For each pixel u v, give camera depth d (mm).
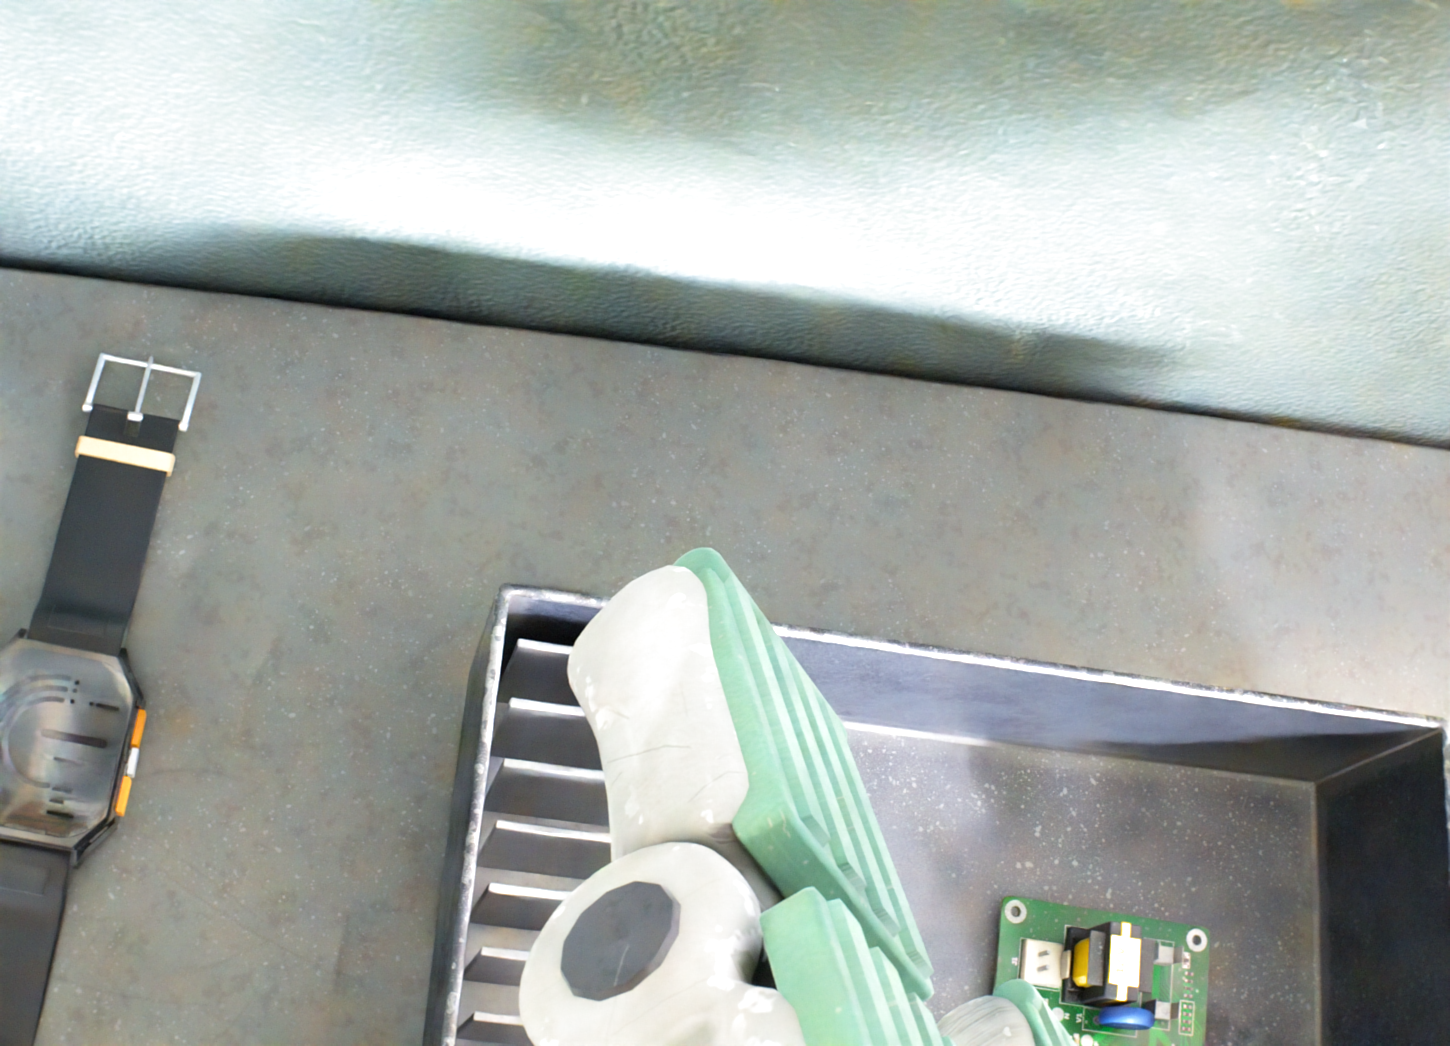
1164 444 553
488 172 449
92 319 488
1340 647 542
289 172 450
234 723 459
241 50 401
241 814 451
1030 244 475
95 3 385
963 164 440
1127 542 538
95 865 438
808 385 532
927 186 450
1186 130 422
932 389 541
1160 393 558
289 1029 435
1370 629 547
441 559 487
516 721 429
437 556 487
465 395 506
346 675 470
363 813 458
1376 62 393
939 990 473
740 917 98
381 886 453
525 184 454
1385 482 568
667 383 521
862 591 512
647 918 100
